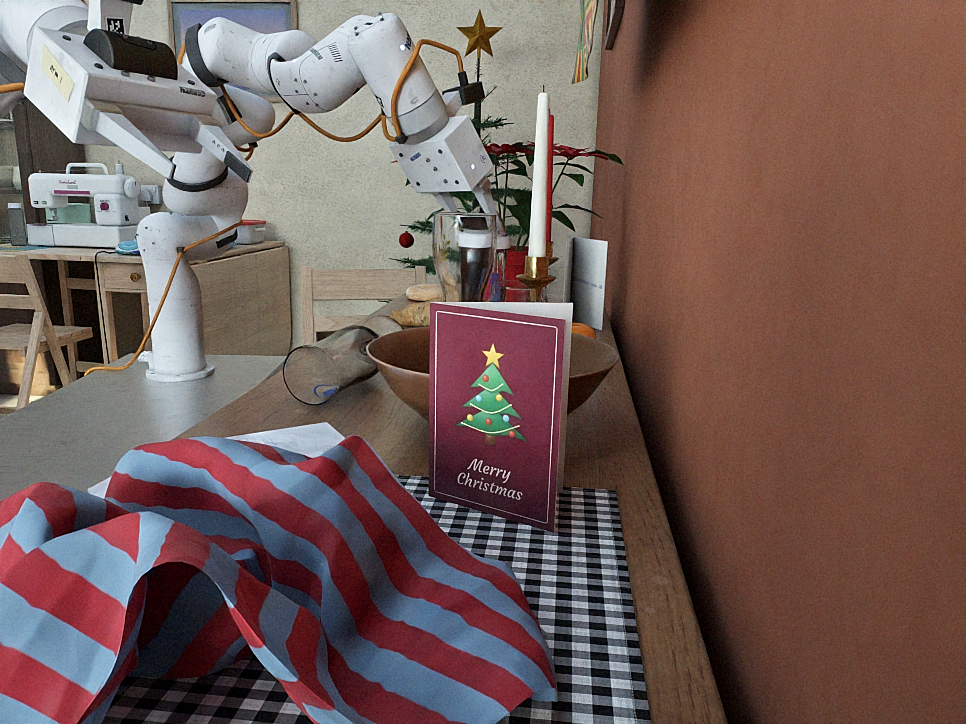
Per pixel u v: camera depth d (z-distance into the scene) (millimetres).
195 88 601
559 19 3054
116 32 566
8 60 606
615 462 619
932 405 193
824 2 296
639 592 420
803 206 309
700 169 559
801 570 288
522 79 3127
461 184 951
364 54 855
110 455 989
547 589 418
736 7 461
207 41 1035
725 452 428
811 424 285
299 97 930
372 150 3271
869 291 237
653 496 552
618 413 755
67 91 538
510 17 3074
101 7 572
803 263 305
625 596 413
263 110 1187
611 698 330
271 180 3357
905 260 213
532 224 851
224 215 1368
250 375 1412
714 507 449
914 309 206
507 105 3159
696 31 613
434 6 3099
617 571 440
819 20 301
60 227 2803
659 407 718
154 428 1100
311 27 3177
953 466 182
